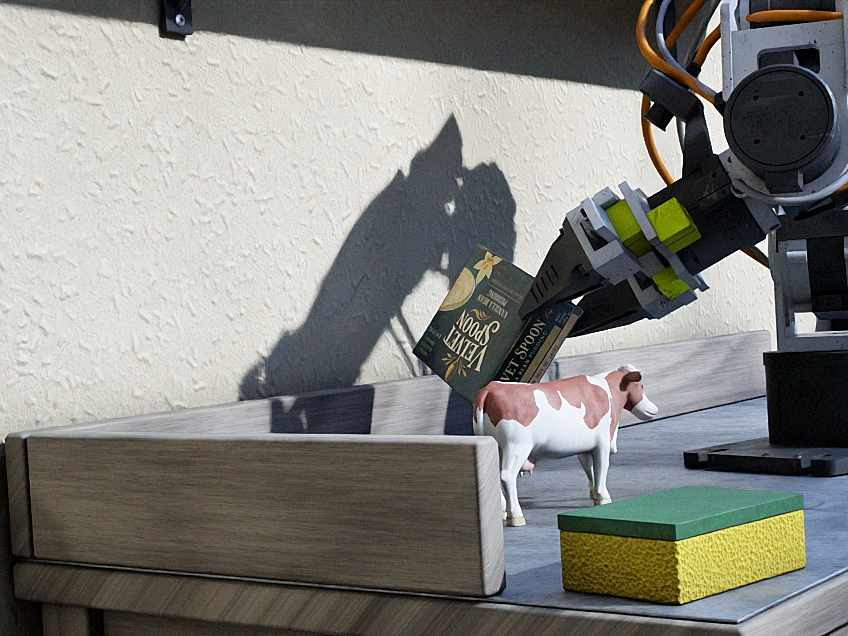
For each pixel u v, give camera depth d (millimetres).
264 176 1056
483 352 988
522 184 1316
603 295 1016
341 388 1087
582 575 675
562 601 661
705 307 1585
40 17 905
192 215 999
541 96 1346
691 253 946
